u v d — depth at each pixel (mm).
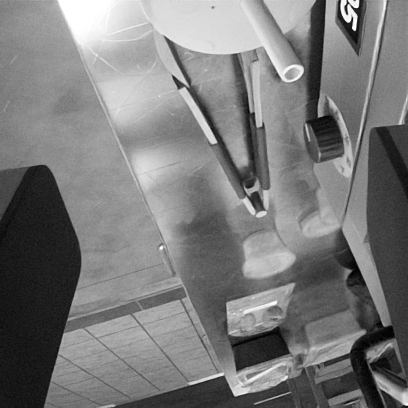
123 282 2696
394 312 68
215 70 376
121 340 3477
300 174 536
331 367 1294
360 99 328
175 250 604
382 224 72
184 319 3444
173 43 343
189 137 435
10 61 1328
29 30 1263
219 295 768
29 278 69
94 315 2972
